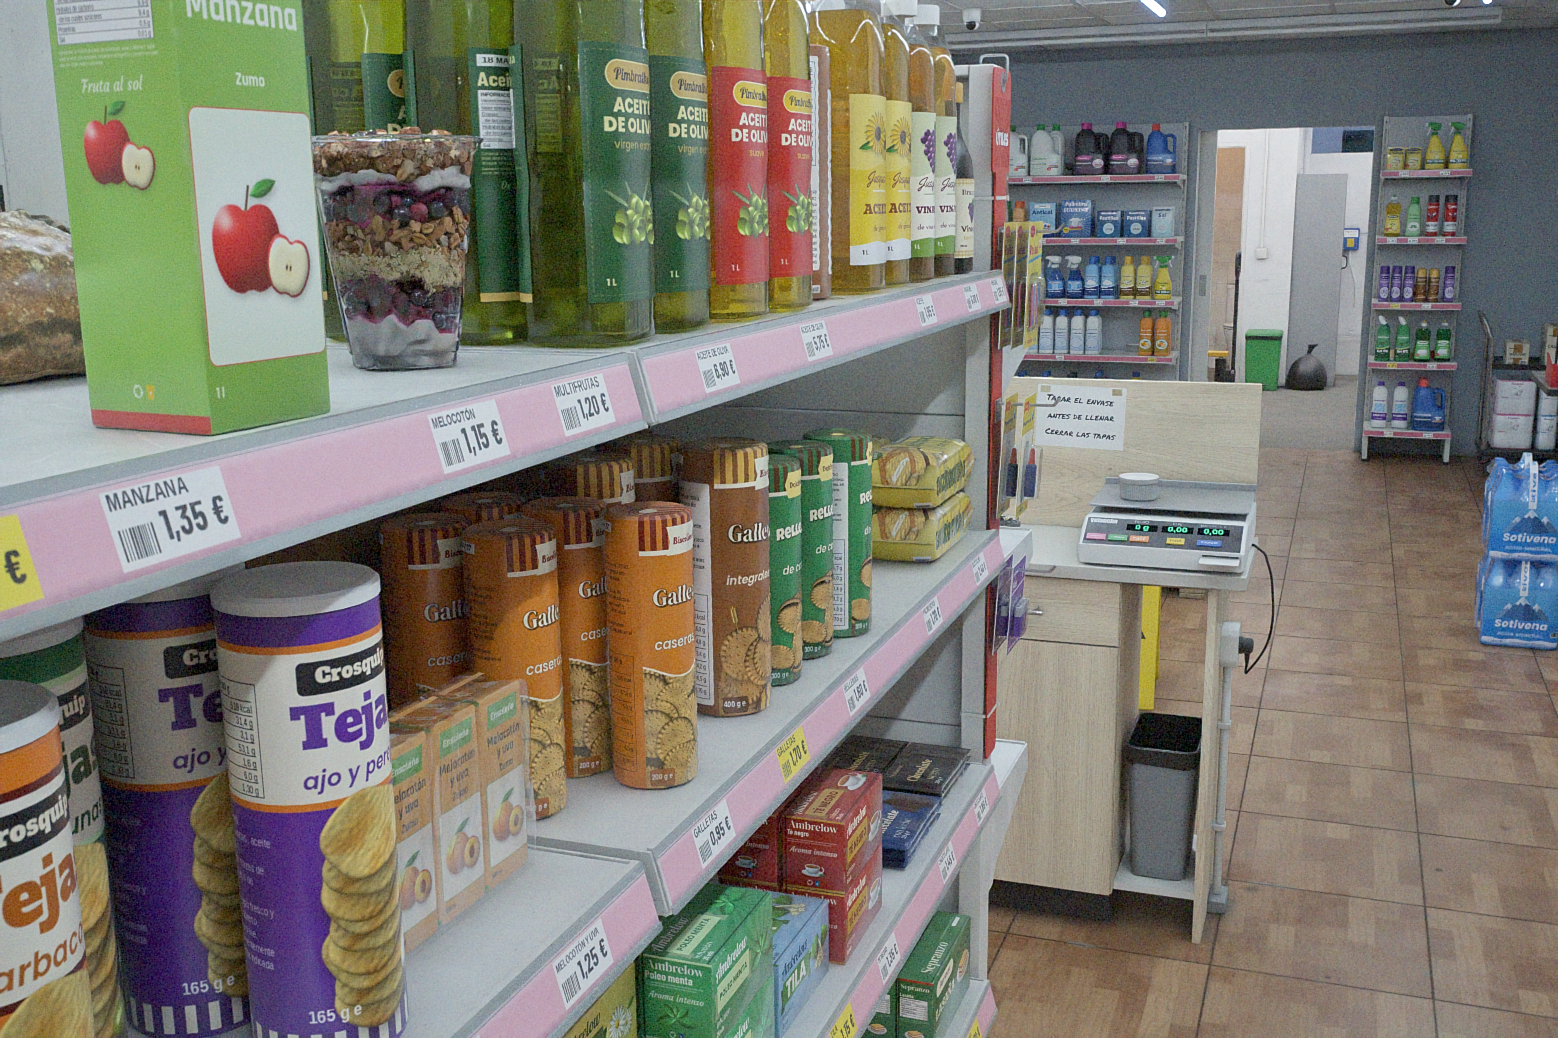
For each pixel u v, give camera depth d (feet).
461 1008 2.550
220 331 1.937
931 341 6.275
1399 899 11.866
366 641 2.308
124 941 2.461
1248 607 20.283
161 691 2.340
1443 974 10.721
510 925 2.841
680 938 3.895
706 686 3.956
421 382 2.506
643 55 3.054
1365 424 31.496
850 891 4.708
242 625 2.230
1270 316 43.113
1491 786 14.090
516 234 3.107
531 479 4.322
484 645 3.227
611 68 2.939
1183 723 11.915
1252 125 31.784
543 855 3.144
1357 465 30.706
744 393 3.346
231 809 2.358
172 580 1.733
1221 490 11.553
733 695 3.949
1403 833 13.083
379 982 2.401
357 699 2.301
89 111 1.917
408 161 2.556
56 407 2.249
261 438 1.924
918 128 5.095
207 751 2.389
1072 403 11.911
